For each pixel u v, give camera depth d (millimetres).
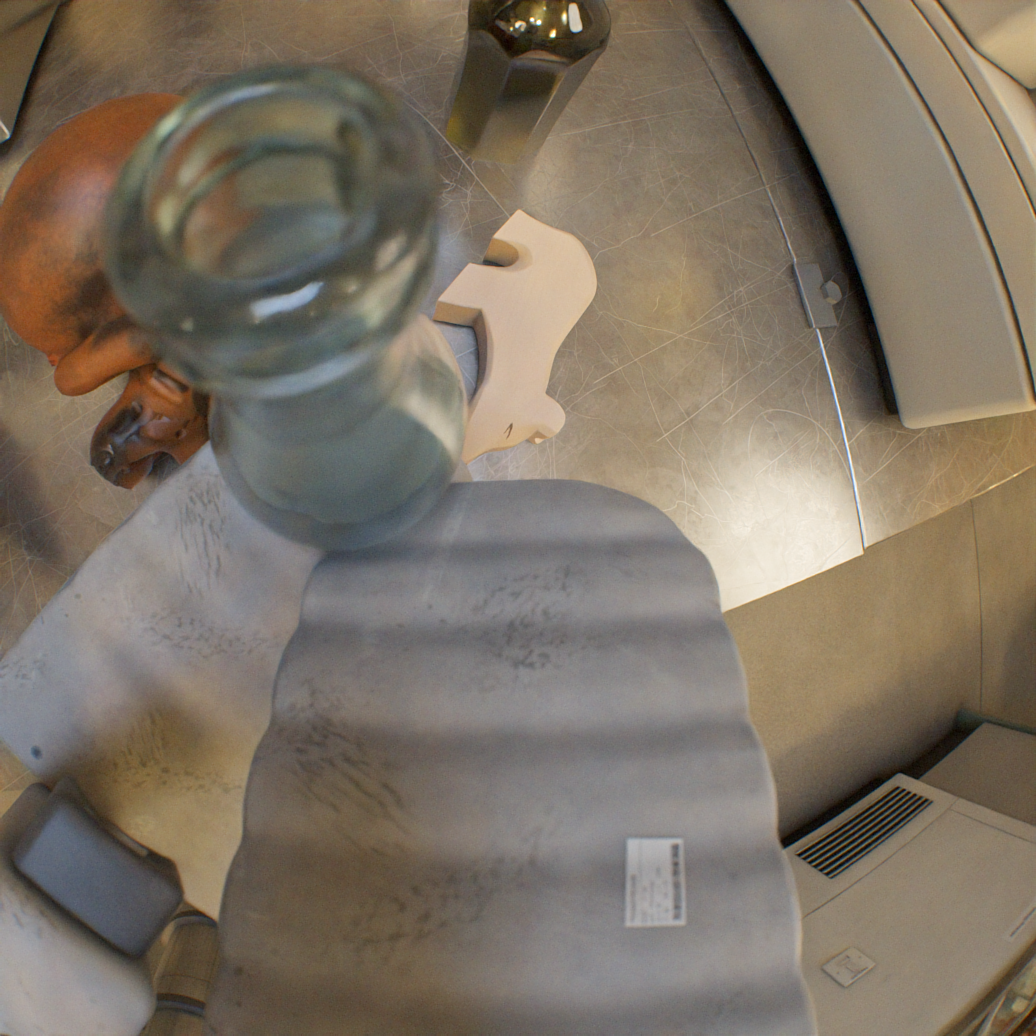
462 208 250
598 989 61
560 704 99
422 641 111
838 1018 652
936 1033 483
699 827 80
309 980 61
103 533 210
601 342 266
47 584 201
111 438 163
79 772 104
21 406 197
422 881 75
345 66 234
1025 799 981
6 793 862
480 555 129
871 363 311
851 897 981
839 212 287
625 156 271
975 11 122
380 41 238
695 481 277
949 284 230
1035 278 176
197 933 525
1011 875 755
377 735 96
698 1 291
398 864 77
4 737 93
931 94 182
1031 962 496
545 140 260
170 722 124
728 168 288
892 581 1448
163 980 416
